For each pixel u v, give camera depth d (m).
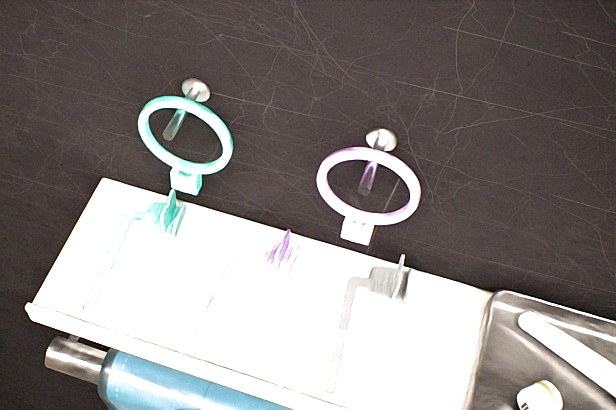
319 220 0.662
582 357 0.604
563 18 0.427
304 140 0.585
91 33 0.570
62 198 0.785
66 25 0.572
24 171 0.767
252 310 0.650
